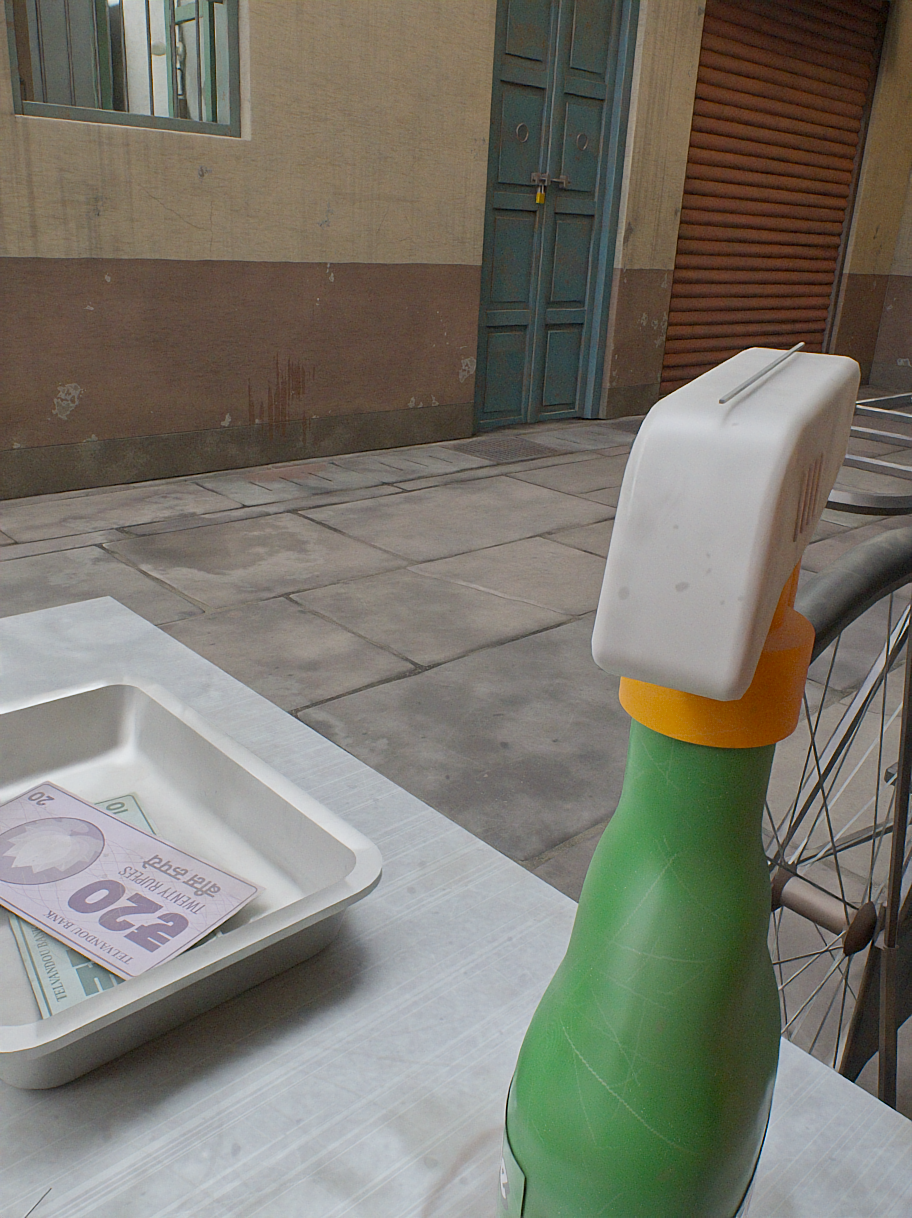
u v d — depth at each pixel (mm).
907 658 632
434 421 4411
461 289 4288
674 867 185
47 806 420
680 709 172
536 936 370
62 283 3163
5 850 391
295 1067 307
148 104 4374
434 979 346
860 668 2306
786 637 172
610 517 3435
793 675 171
